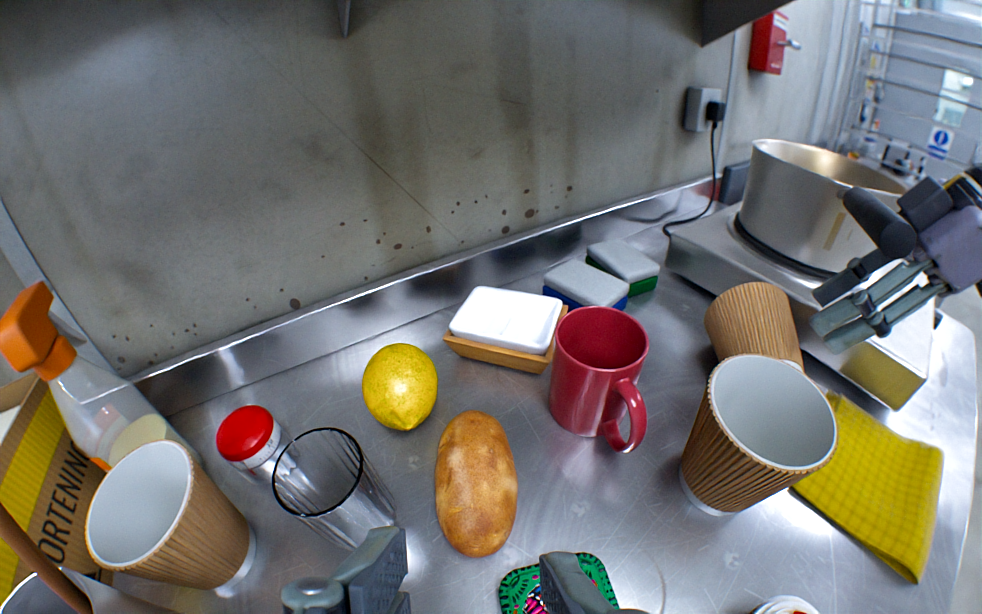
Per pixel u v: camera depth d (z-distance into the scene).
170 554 0.140
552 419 0.326
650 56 0.466
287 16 0.247
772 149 0.439
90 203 0.224
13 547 0.061
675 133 0.584
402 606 0.091
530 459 0.293
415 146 0.377
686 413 0.309
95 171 0.216
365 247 0.408
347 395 0.370
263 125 0.287
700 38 0.496
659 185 0.633
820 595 0.145
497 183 0.455
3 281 0.189
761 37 0.541
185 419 0.340
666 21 0.444
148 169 0.246
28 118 0.157
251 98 0.269
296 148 0.315
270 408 0.356
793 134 0.907
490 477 0.233
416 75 0.336
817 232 0.315
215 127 0.264
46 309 0.164
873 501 0.178
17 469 0.134
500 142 0.426
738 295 0.314
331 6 0.260
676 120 0.568
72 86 0.171
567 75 0.420
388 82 0.326
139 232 0.265
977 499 0.521
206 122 0.257
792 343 0.261
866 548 0.156
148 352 0.318
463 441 0.255
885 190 0.314
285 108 0.290
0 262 0.182
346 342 0.431
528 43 0.372
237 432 0.260
